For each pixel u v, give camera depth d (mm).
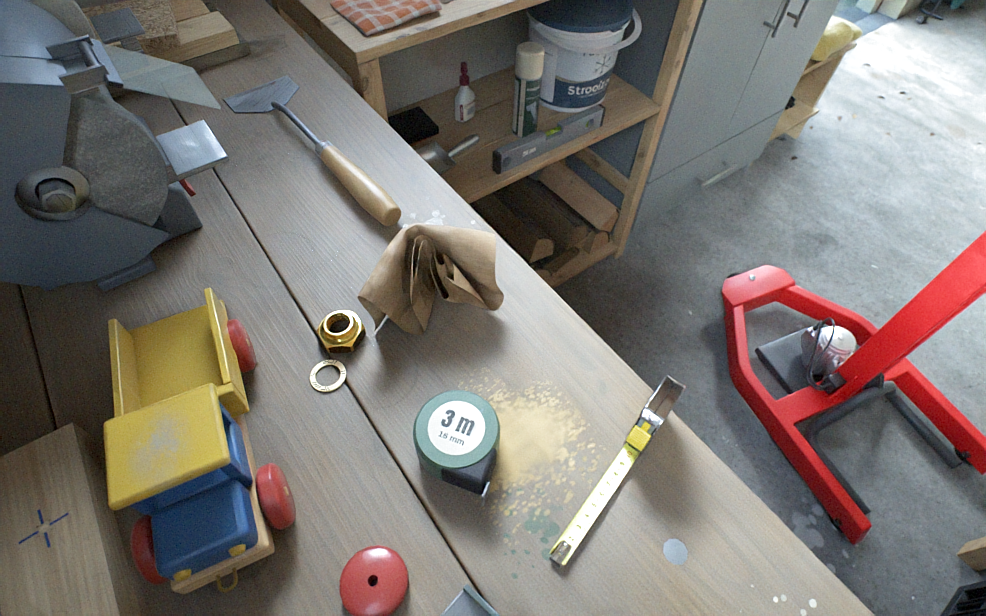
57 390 441
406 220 565
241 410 391
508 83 1333
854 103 2295
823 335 1374
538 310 498
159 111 675
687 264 1725
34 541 346
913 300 1108
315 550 372
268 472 361
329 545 374
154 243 455
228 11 835
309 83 717
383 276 439
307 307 496
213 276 516
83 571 336
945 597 1159
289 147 635
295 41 783
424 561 369
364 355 466
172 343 424
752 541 379
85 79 346
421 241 462
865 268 1728
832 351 1354
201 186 593
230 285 510
